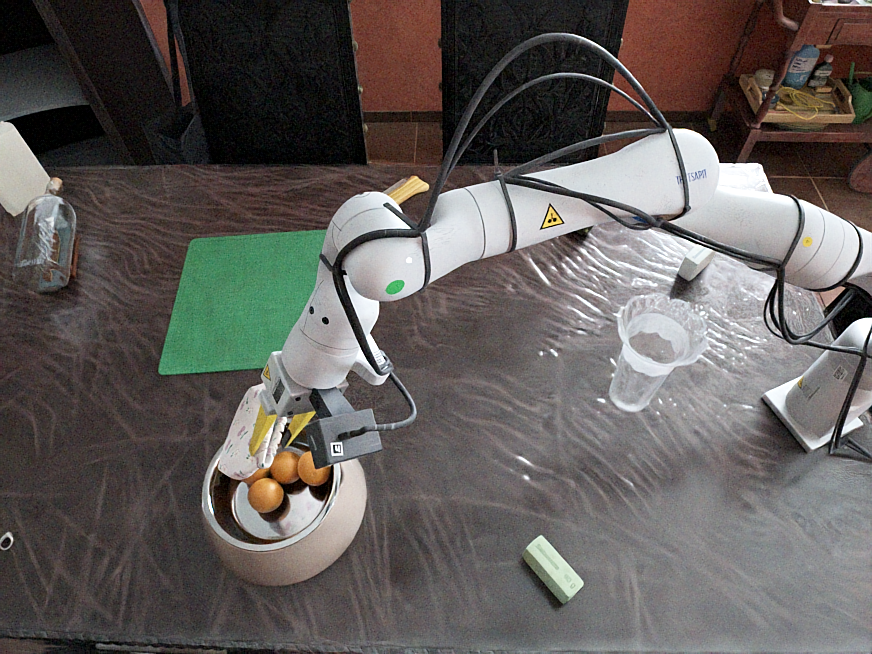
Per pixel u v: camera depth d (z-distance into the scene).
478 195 0.537
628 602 0.804
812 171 2.462
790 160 2.507
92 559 0.856
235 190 1.334
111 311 1.134
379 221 0.511
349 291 0.568
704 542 0.849
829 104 2.263
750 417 0.965
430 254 0.513
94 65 1.901
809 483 0.896
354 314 0.543
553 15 1.349
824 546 0.839
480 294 1.135
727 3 2.236
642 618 0.792
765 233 0.641
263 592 0.825
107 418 0.995
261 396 0.654
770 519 0.865
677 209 0.576
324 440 0.573
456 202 0.532
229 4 1.343
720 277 1.145
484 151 1.627
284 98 1.513
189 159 1.553
